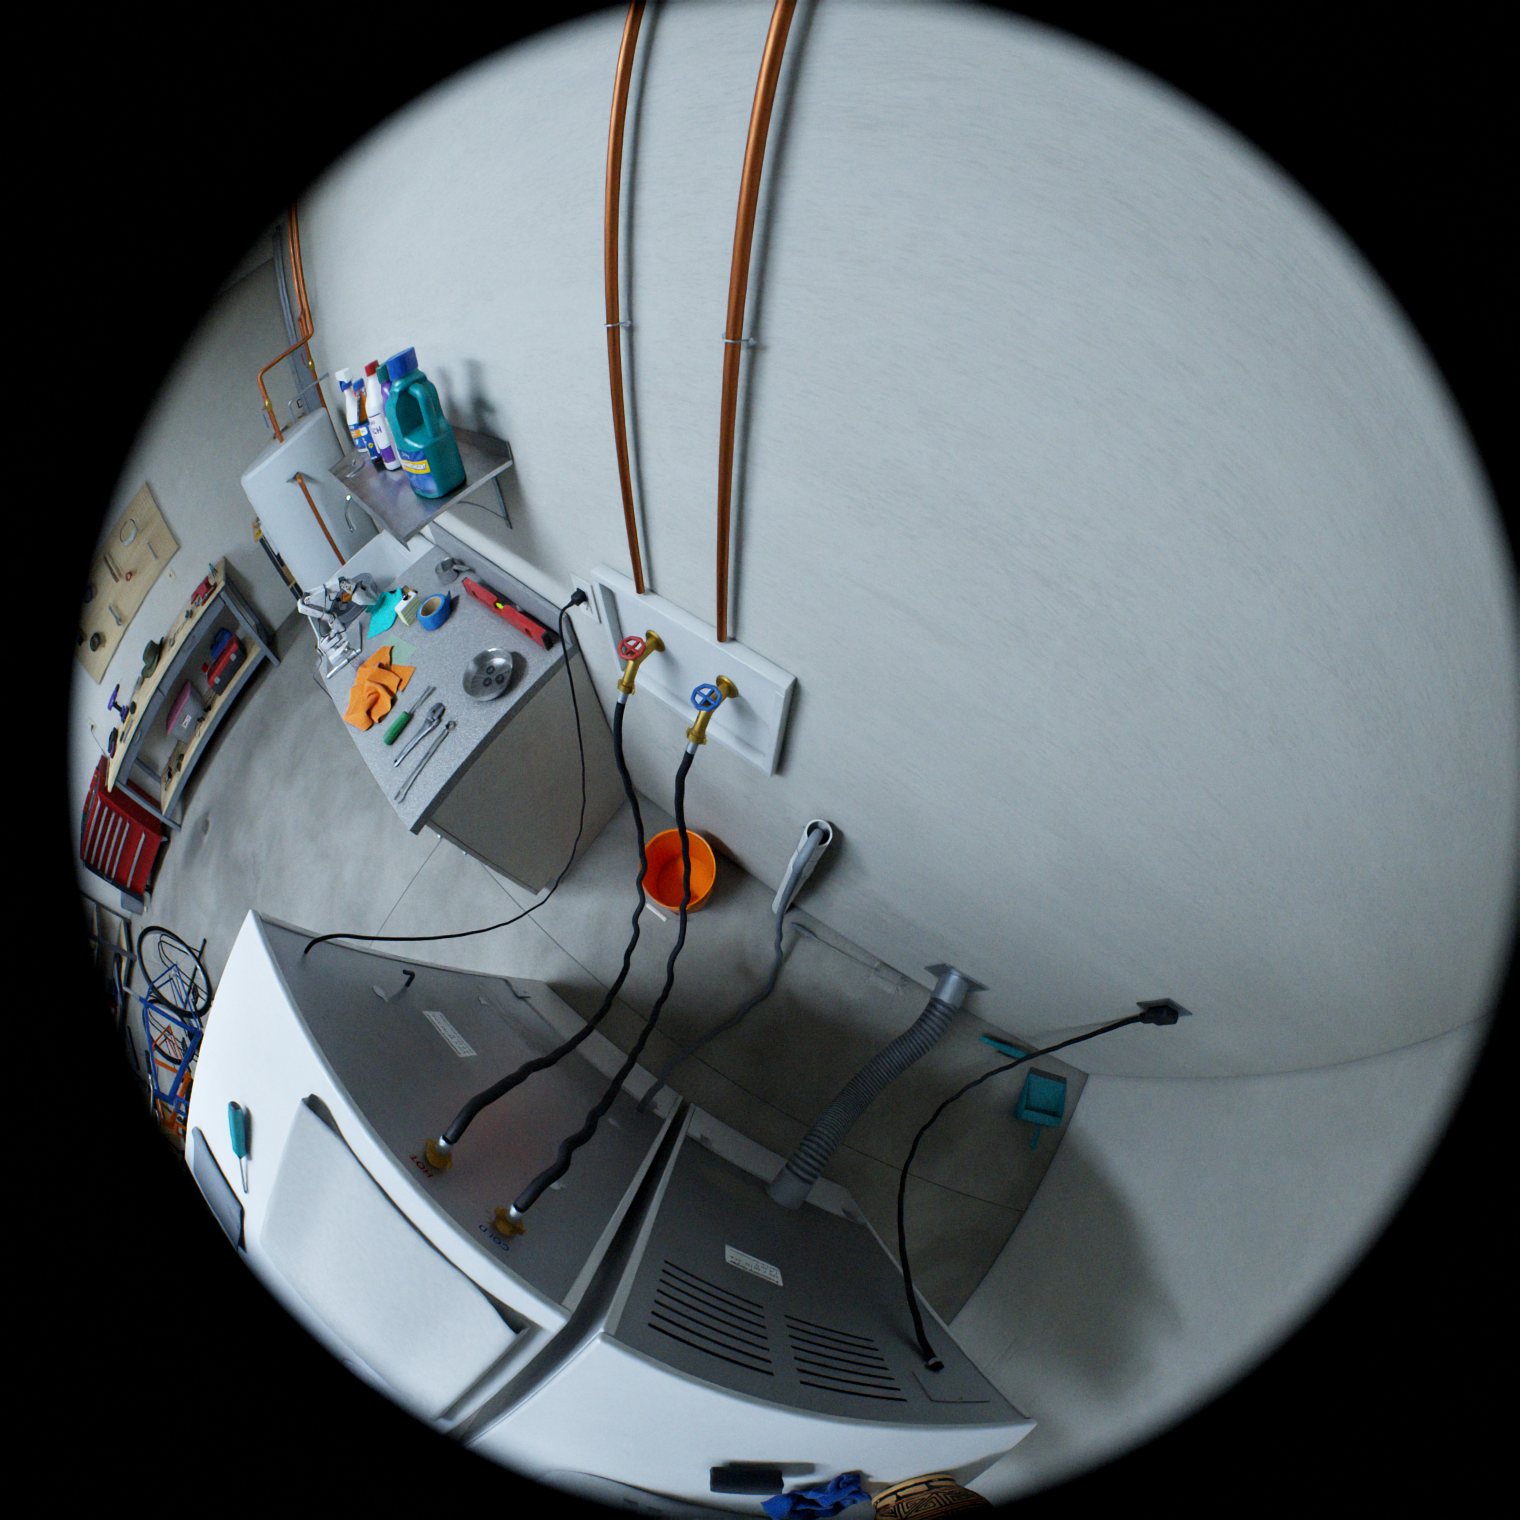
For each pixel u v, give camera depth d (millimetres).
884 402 323
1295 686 246
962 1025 1622
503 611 1036
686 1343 242
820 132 131
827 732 757
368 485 599
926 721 603
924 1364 289
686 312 322
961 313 230
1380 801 205
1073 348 206
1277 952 435
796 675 691
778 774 978
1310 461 132
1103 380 211
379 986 511
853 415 348
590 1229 386
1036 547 348
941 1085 1499
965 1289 1022
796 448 404
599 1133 707
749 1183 908
